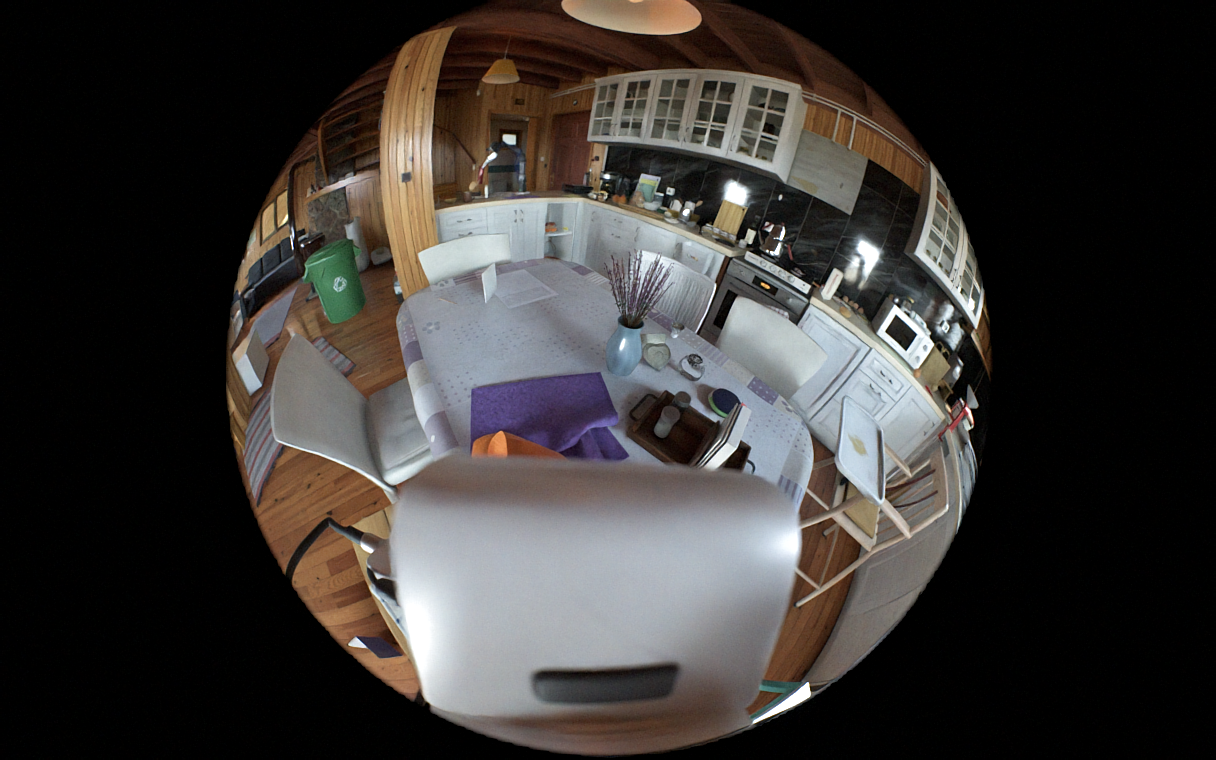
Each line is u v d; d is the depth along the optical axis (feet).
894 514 1.321
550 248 9.743
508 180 17.480
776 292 4.692
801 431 1.964
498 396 1.807
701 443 1.749
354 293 5.521
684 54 3.376
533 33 2.412
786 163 4.030
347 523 2.240
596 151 8.416
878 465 1.776
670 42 2.890
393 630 0.883
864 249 3.867
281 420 0.828
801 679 1.110
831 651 1.211
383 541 0.254
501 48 3.304
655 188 7.387
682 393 1.792
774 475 1.654
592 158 8.730
